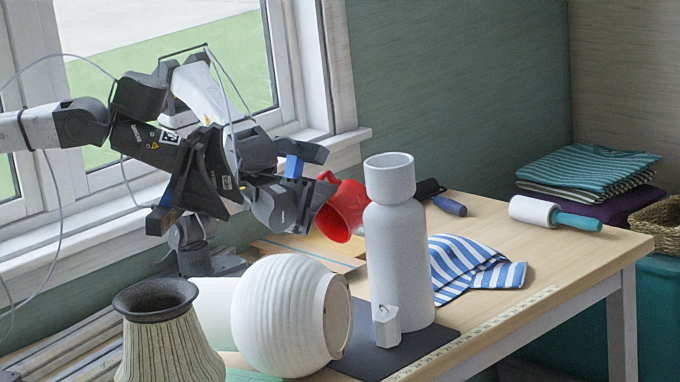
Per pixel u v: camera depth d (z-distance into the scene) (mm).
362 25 2841
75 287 2454
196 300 2152
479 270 2476
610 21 3259
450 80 3080
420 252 2239
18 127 1896
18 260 2330
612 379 2712
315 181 2268
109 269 2501
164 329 1939
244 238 2726
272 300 2059
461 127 3143
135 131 1897
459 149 3154
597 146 3237
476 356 2321
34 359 2251
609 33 3274
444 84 3068
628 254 2530
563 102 3410
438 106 3069
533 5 3241
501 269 2480
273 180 2175
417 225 2219
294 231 2280
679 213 3040
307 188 2258
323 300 2066
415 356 2194
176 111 2335
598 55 3321
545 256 2542
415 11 2948
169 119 2317
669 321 2880
